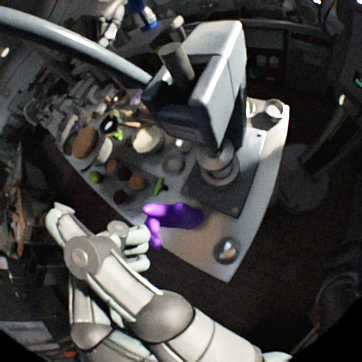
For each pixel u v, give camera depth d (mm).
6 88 3403
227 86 165
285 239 816
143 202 574
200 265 374
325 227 644
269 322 412
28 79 4120
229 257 350
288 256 724
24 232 1046
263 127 490
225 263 334
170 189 551
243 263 888
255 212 383
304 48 766
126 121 863
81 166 686
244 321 538
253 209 391
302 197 732
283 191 829
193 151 582
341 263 71
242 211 404
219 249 377
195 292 903
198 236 427
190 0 1239
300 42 771
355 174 610
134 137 690
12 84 3581
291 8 656
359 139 256
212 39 171
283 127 450
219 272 337
